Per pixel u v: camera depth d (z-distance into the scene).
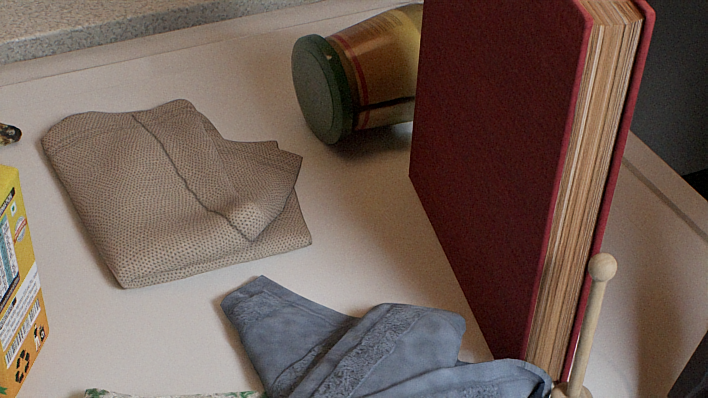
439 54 0.625
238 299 0.622
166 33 0.866
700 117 1.336
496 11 0.535
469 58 0.580
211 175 0.676
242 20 0.884
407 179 0.720
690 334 0.636
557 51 0.476
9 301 0.552
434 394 0.551
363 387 0.552
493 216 0.581
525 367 0.565
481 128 0.578
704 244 0.692
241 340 0.603
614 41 0.459
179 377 0.596
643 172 0.739
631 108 0.481
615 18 0.457
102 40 0.888
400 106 0.722
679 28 1.212
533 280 0.541
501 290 0.586
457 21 0.589
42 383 0.589
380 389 0.552
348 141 0.744
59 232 0.670
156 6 0.897
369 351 0.572
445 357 0.574
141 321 0.623
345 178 0.718
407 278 0.657
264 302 0.624
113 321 0.622
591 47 0.458
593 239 0.534
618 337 0.631
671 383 0.609
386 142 0.746
